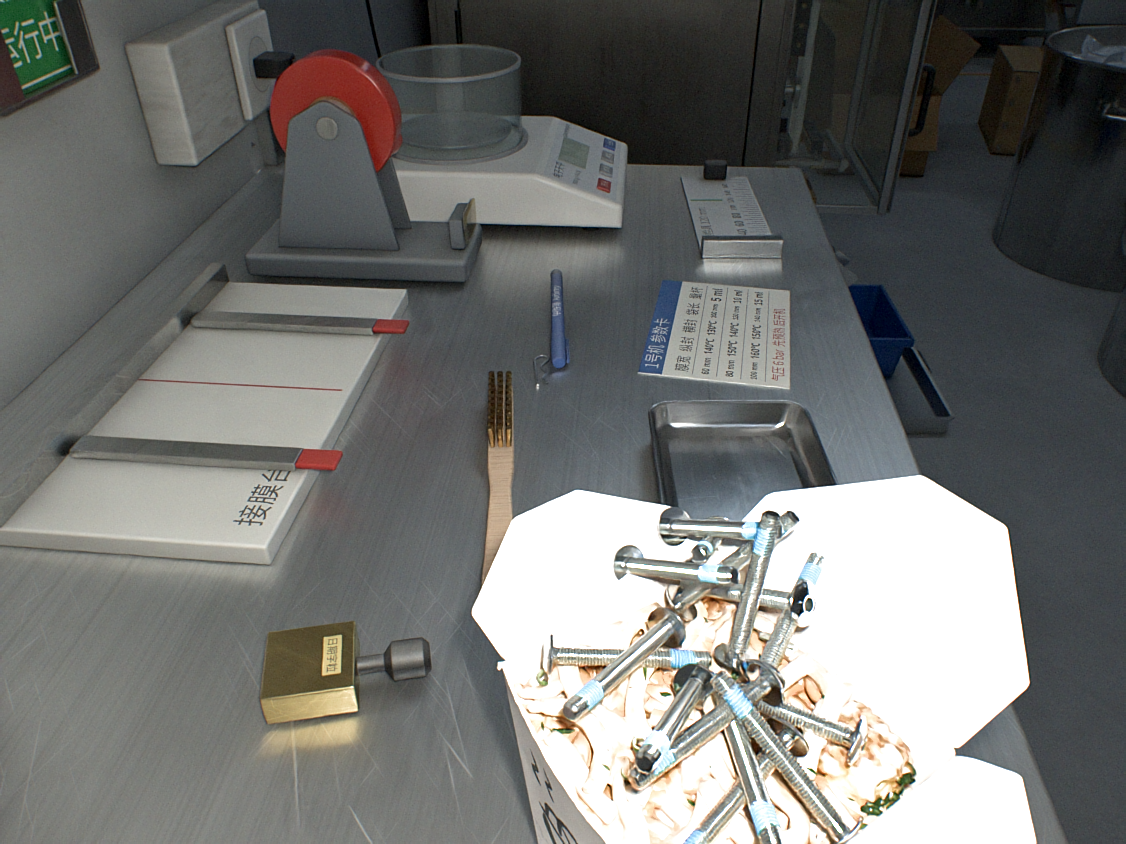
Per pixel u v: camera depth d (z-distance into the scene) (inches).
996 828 8.34
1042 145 101.43
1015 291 102.01
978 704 9.78
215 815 13.83
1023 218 105.96
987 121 146.86
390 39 113.49
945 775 9.26
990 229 116.75
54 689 15.83
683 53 57.90
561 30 57.75
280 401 22.43
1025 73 133.50
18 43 21.34
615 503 12.44
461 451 21.55
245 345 24.78
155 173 30.01
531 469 20.95
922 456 76.54
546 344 25.78
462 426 22.42
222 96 31.42
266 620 17.13
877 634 10.65
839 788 9.96
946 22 135.50
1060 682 56.87
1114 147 94.44
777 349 25.35
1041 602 62.54
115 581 18.03
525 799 14.01
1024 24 189.23
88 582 18.01
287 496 19.35
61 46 22.92
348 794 14.11
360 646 16.59
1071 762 52.15
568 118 61.01
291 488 19.57
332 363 23.94
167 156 29.77
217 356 24.29
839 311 27.30
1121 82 91.49
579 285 28.91
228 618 17.18
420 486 20.46
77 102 25.69
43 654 16.49
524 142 33.41
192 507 19.07
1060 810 49.68
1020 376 87.01
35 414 23.02
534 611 11.13
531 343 25.83
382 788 14.19
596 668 11.24
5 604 17.53
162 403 22.40
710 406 21.73
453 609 17.33
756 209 33.86
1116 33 108.04
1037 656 58.61
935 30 137.95
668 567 10.94
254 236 32.41
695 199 34.76
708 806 9.39
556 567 11.60
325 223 28.66
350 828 13.64
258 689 15.80
